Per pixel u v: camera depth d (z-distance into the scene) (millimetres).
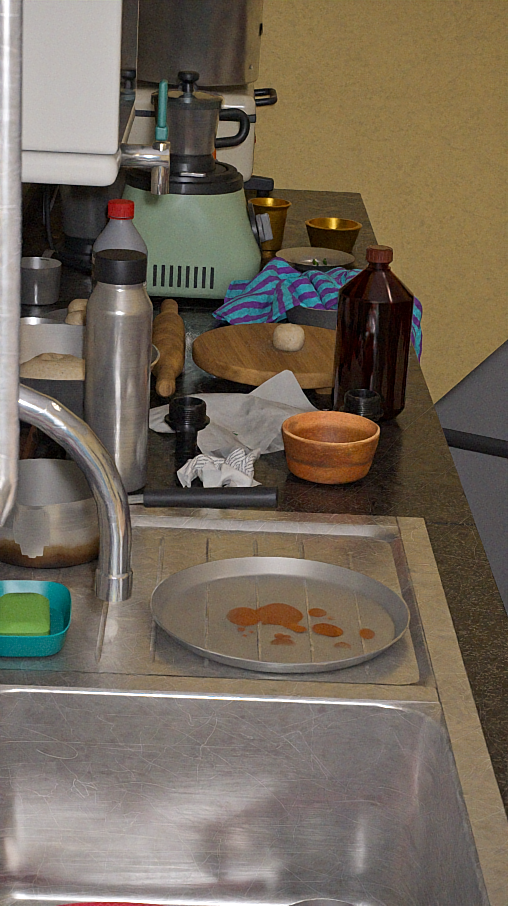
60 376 2179
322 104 3564
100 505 1204
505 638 1665
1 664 1574
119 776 1542
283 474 2048
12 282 677
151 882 1571
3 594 1681
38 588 1685
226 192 2695
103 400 1925
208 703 1524
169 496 1787
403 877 1554
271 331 2462
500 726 1502
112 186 2939
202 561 1813
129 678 1544
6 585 1682
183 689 1530
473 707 1527
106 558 1215
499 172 3613
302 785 1547
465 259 3669
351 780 1547
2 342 683
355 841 1563
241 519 1905
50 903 1566
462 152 3598
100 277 1896
